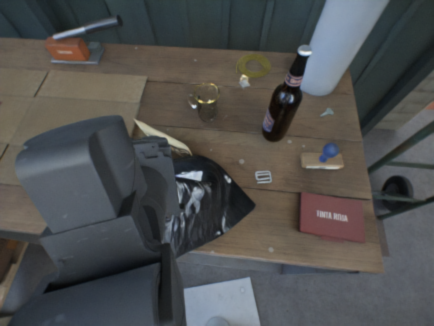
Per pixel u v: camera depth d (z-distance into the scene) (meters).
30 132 0.597
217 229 0.467
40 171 0.110
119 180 0.140
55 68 0.702
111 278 0.120
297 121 0.596
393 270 1.168
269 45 0.946
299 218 0.489
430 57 0.874
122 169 0.141
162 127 0.601
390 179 1.250
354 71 1.012
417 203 1.019
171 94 0.646
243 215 0.498
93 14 0.912
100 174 0.118
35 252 1.256
